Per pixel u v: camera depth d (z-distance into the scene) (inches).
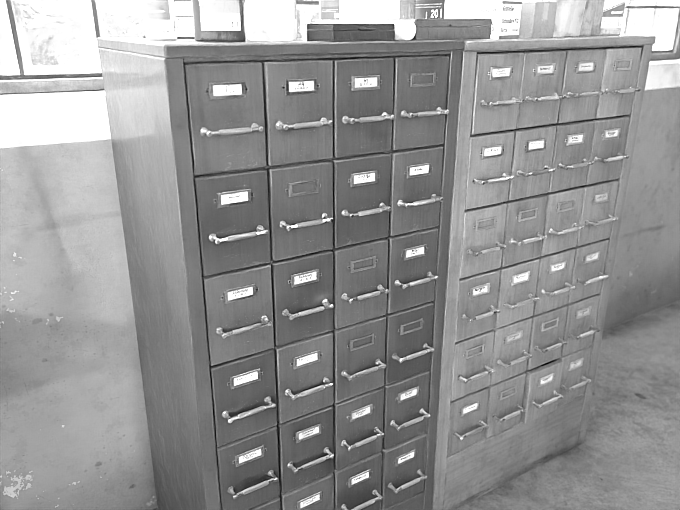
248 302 54.13
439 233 64.31
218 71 46.64
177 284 52.49
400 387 68.13
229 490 59.11
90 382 71.10
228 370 55.13
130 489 78.22
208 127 47.50
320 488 65.99
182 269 50.39
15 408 67.43
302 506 65.21
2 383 65.91
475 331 72.30
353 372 63.60
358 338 62.38
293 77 50.08
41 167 61.66
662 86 113.67
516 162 67.42
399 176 59.13
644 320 132.28
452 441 76.19
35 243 63.47
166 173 49.06
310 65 50.58
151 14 51.10
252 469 60.09
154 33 51.59
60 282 65.95
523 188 69.32
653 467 88.82
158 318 60.53
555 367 82.68
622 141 76.58
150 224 56.30
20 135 59.87
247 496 60.77
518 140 66.55
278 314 56.28
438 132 60.14
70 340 68.40
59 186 63.07
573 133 71.11
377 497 70.00
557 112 68.54
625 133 76.41
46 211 63.11
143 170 54.76
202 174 48.46
